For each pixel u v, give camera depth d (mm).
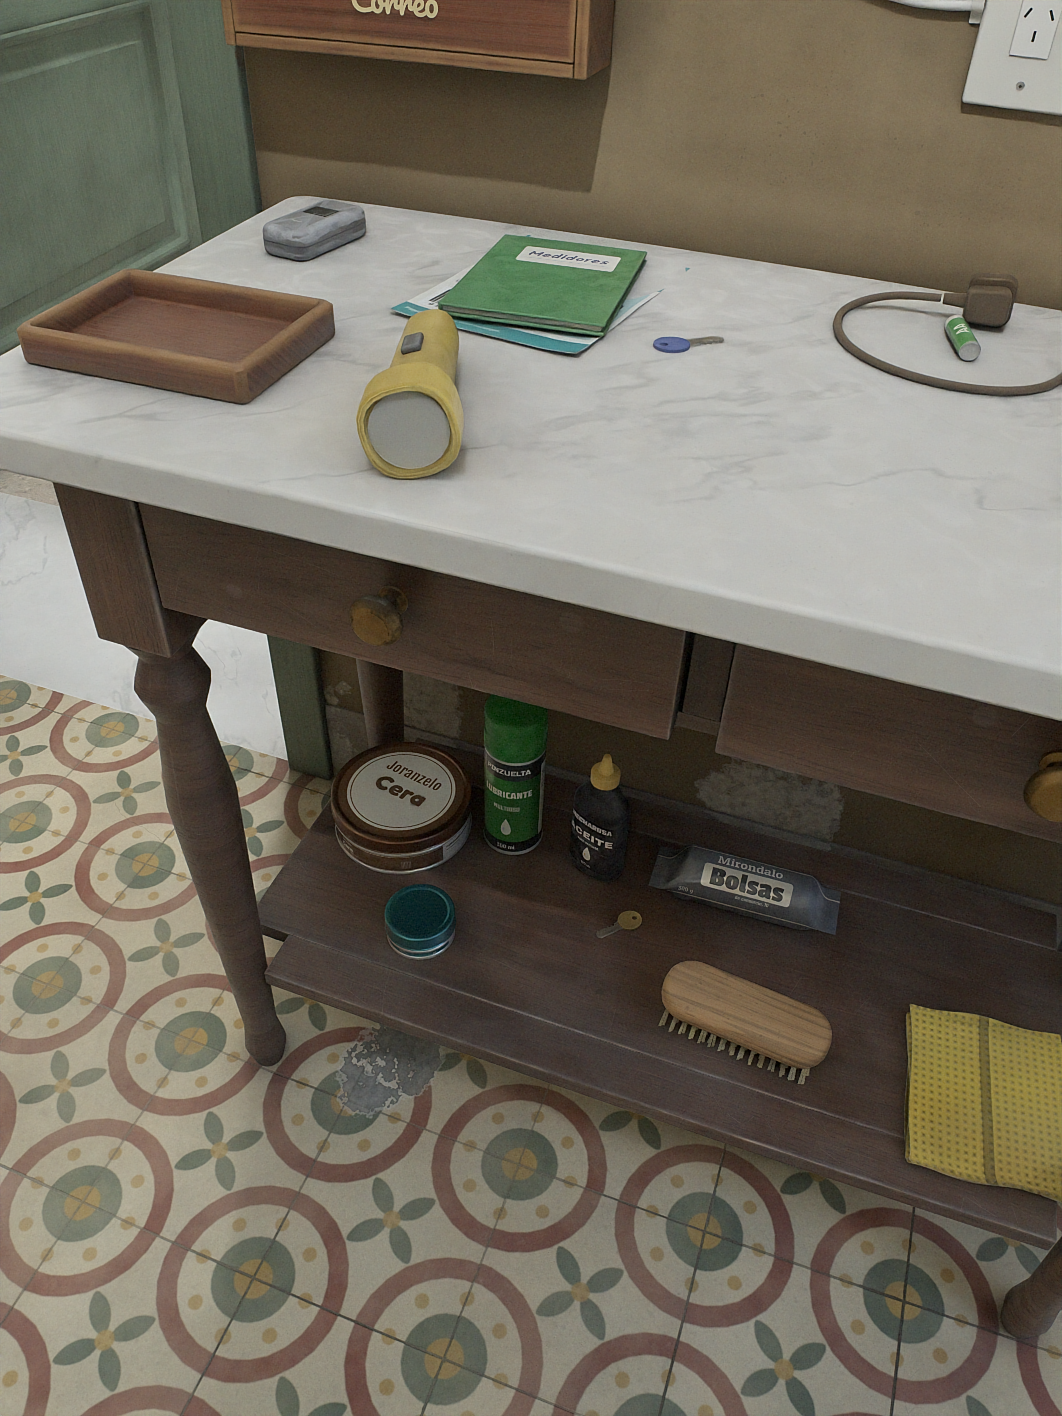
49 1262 1013
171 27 915
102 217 2255
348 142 941
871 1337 985
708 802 1299
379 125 922
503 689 665
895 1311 1003
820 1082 969
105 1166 1088
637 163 869
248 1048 1154
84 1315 979
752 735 619
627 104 843
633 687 628
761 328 760
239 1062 1183
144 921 1323
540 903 1115
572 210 912
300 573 664
